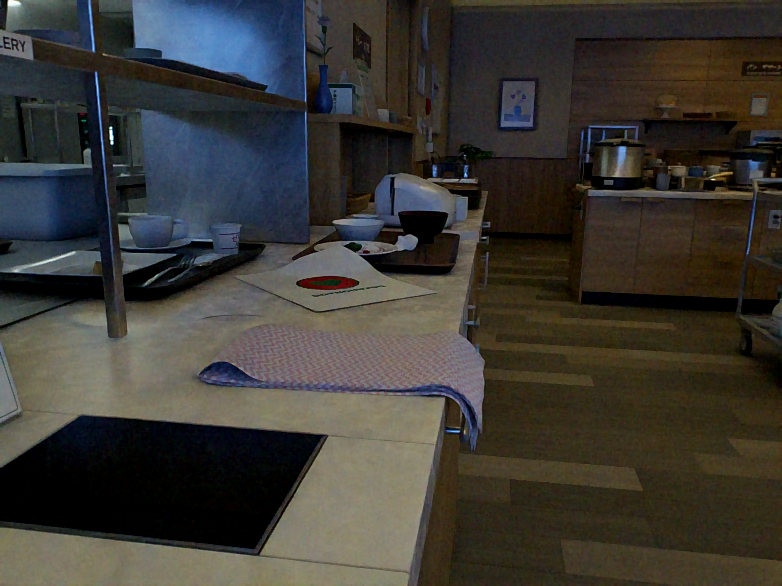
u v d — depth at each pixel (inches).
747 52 267.25
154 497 20.75
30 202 54.53
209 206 56.76
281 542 14.14
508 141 289.96
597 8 272.03
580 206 178.80
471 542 69.03
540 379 117.81
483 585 62.30
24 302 34.14
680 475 83.90
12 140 281.80
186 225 48.46
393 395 22.54
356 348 27.02
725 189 176.00
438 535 38.52
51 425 19.76
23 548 13.80
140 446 20.38
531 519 73.46
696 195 161.92
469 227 69.46
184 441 20.09
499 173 293.79
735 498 78.56
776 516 74.83
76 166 63.79
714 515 74.84
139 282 38.17
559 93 282.04
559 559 66.41
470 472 83.84
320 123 66.71
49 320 31.23
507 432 95.74
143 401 21.69
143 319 31.66
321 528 14.68
